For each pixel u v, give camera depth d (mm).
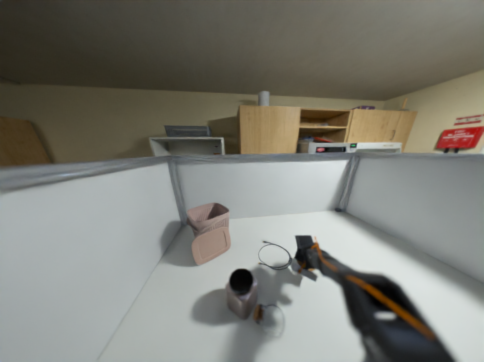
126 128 1430
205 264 666
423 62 980
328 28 695
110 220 431
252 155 916
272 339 398
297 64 984
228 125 1571
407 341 179
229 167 960
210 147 1593
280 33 721
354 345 384
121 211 477
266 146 1336
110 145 1459
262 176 1021
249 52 857
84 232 354
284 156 952
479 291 524
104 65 966
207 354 371
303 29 699
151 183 669
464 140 1160
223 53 863
